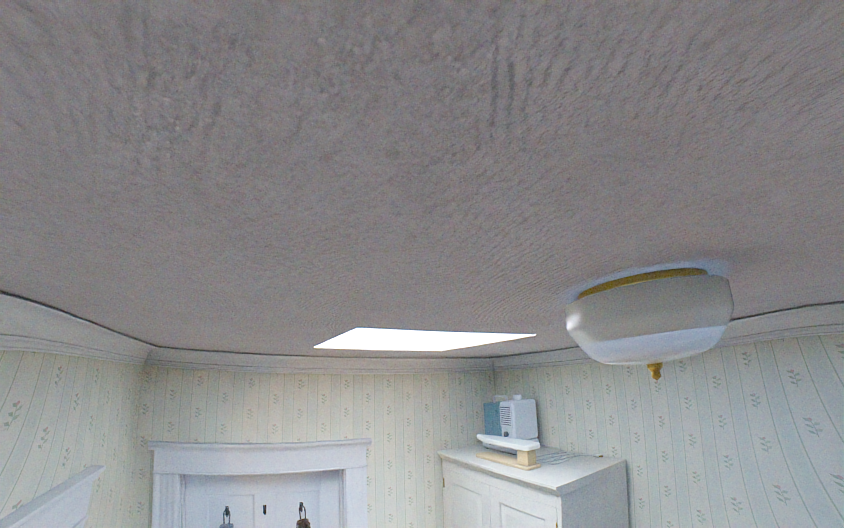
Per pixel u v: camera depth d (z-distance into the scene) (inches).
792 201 8.26
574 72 4.73
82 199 7.44
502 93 5.23
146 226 9.32
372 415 73.85
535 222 9.98
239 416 61.40
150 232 9.75
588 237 11.14
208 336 37.75
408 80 4.97
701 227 10.28
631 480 52.51
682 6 3.45
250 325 28.71
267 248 11.47
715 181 7.46
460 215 9.48
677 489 44.88
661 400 51.10
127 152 5.96
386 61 4.61
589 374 65.61
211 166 6.78
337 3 3.69
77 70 3.96
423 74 4.86
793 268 15.84
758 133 5.59
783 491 33.90
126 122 5.16
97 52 3.75
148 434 52.36
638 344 15.04
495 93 5.23
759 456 36.32
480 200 8.68
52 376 25.97
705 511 40.44
